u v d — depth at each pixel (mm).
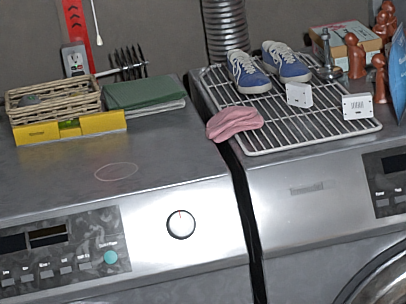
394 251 1883
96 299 1807
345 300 1878
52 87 2258
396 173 1846
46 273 1772
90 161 1968
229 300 1853
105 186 1844
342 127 1936
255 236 1856
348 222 1829
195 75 2367
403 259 1842
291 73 2158
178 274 1800
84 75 2264
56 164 1980
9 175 1963
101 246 1790
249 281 1846
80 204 1798
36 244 1781
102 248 1790
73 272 1781
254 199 1822
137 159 1941
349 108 1929
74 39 2466
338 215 1829
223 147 2048
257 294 1984
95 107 2149
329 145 1865
